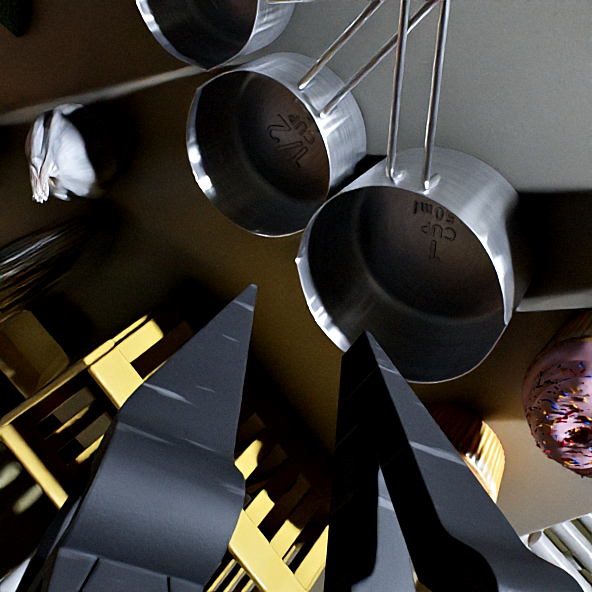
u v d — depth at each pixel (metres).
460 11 0.263
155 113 0.362
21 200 0.454
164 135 0.366
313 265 0.306
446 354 0.305
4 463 0.586
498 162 0.282
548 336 0.308
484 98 0.273
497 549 0.120
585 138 0.261
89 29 0.358
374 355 0.159
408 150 0.292
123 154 0.388
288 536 0.383
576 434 0.259
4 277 0.359
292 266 0.364
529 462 0.345
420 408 0.151
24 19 0.374
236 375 0.128
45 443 0.446
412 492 0.132
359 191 0.318
